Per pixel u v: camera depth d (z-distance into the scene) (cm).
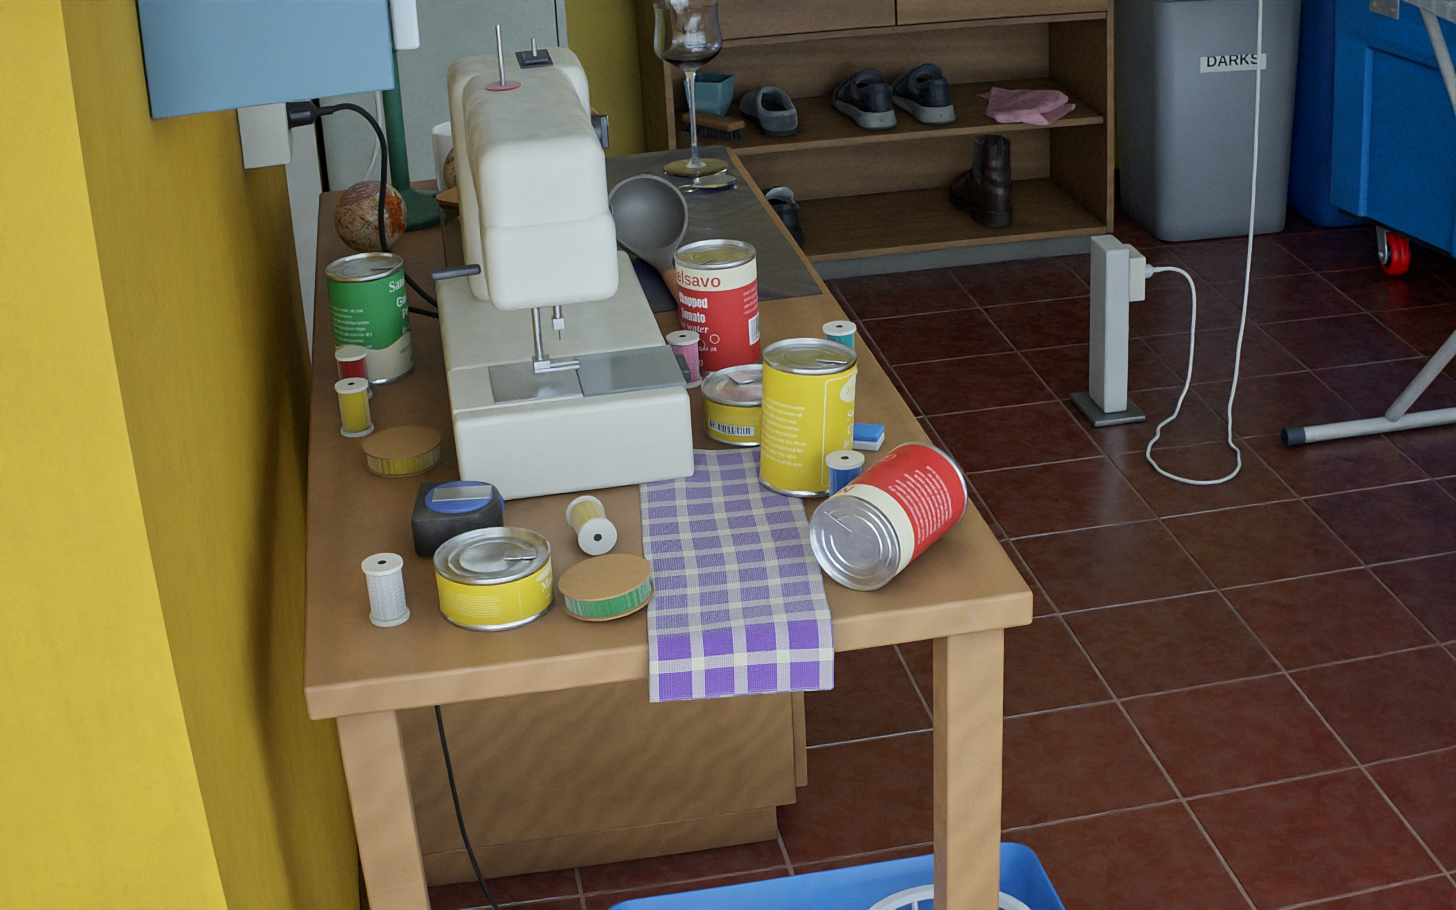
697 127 428.1
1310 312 404.9
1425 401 361.0
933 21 409.2
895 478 147.9
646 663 142.8
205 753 118.1
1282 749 260.3
